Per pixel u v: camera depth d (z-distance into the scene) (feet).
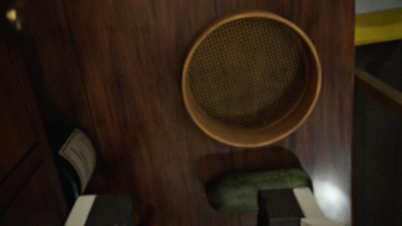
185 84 1.573
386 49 4.626
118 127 1.722
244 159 1.788
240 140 1.620
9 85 0.855
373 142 5.045
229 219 1.900
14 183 0.826
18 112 0.879
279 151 1.776
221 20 1.429
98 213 0.342
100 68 1.627
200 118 1.617
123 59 1.616
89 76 1.639
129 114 1.701
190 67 1.632
